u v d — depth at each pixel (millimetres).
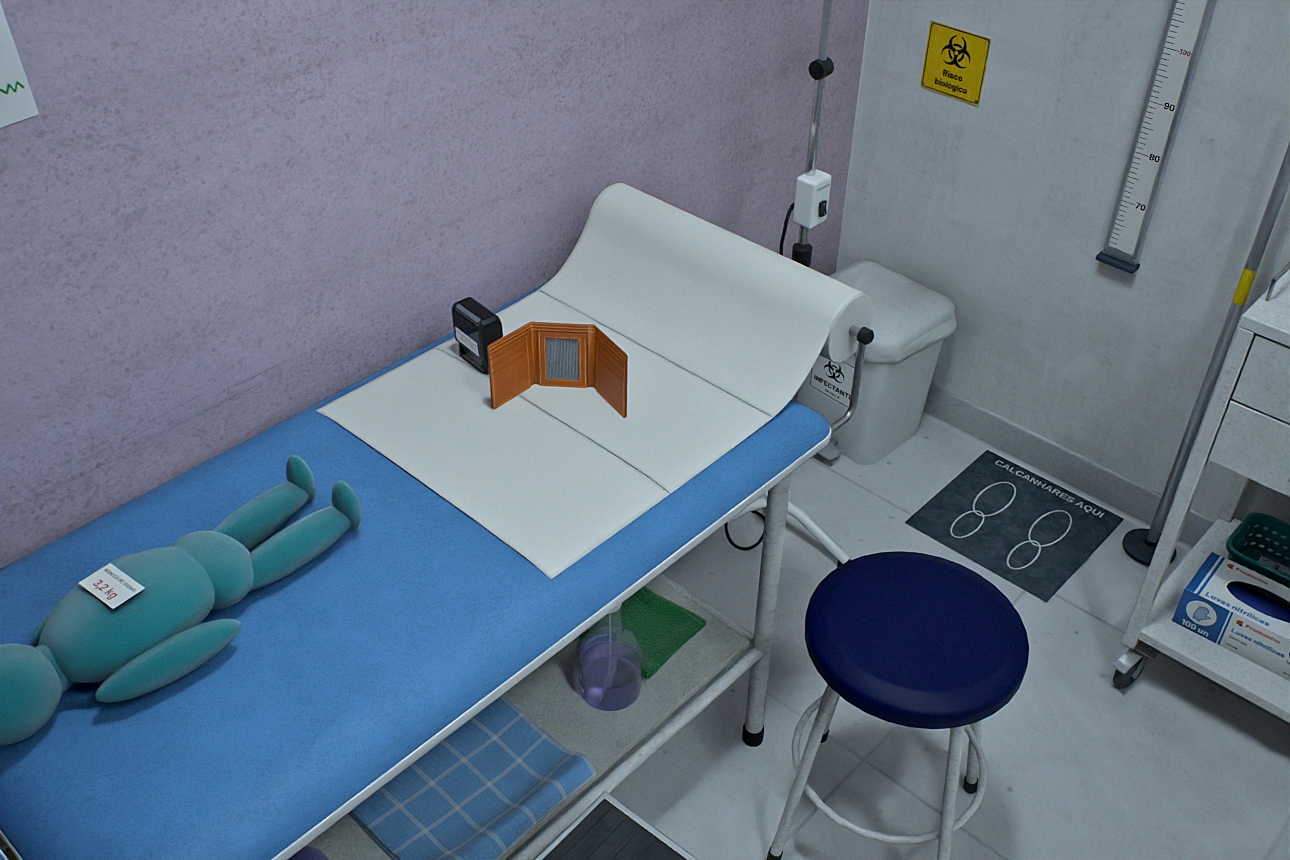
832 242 2905
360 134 1754
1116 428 2634
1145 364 2517
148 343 1645
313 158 1713
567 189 2132
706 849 2056
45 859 1257
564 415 1790
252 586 1478
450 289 2025
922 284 2817
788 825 1974
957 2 2441
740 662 2046
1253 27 2087
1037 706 2300
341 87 1696
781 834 1987
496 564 1559
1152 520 2668
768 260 1900
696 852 2051
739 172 2495
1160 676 2360
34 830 1275
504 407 1803
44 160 1435
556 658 2026
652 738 1923
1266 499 2468
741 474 1734
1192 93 2207
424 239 1934
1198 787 2166
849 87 2664
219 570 1445
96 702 1379
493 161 1971
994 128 2510
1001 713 2286
